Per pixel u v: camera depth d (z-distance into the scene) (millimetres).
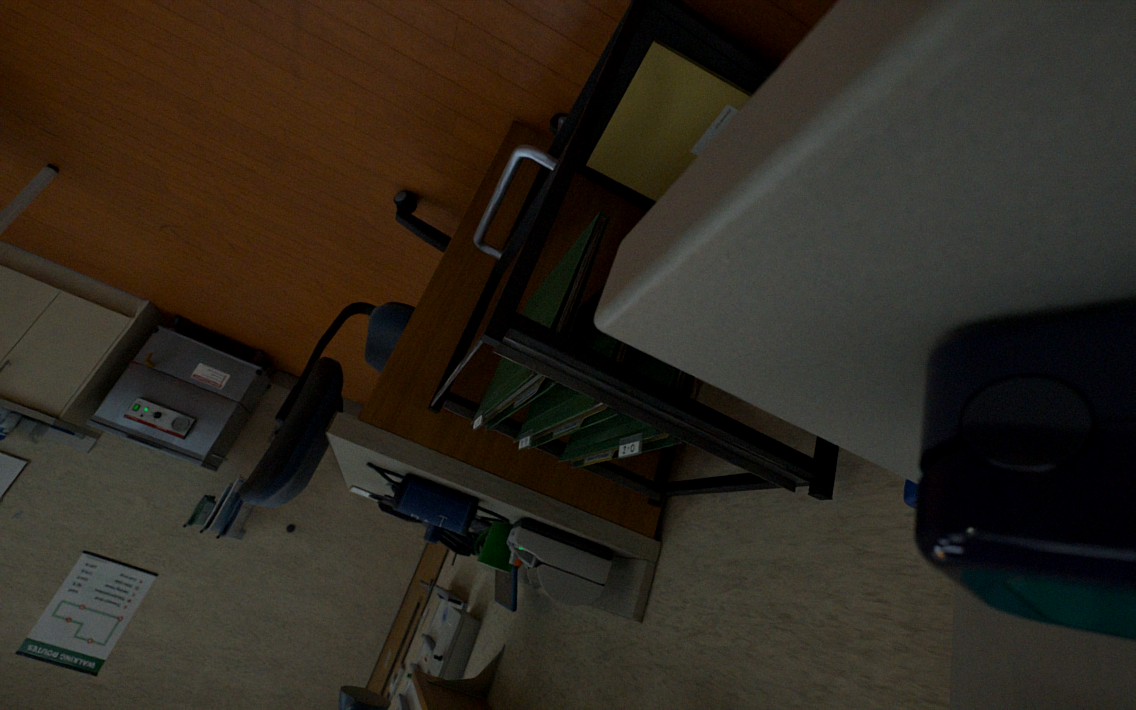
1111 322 63
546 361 564
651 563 975
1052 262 63
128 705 3404
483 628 1813
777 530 734
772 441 604
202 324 3690
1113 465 56
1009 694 404
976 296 72
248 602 3760
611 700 923
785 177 65
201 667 3575
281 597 3831
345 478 1619
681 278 89
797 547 687
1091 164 52
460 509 953
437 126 1250
